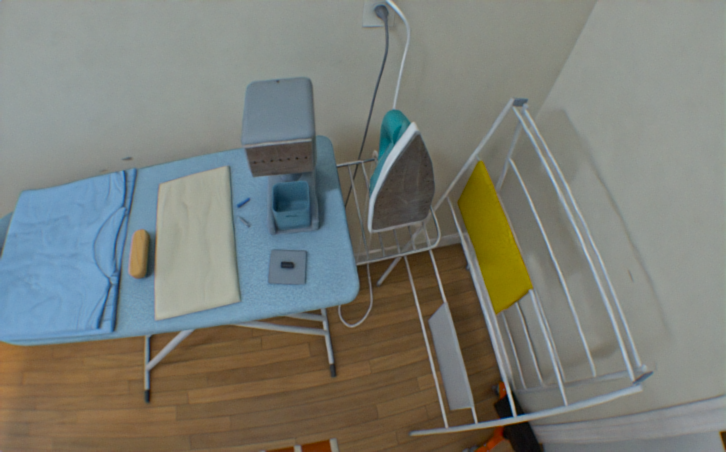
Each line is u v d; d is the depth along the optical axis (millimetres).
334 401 1257
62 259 532
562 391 573
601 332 772
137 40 508
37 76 469
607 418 723
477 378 1330
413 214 614
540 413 620
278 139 411
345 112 806
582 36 704
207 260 582
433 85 790
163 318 526
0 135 521
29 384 1086
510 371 1272
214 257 586
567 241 897
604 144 708
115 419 1105
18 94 475
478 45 708
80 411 1088
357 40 647
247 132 405
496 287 808
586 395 829
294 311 566
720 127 396
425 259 1579
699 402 447
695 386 470
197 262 578
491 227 807
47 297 488
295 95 438
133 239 556
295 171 459
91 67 510
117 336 507
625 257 679
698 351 469
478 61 748
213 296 552
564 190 887
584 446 929
